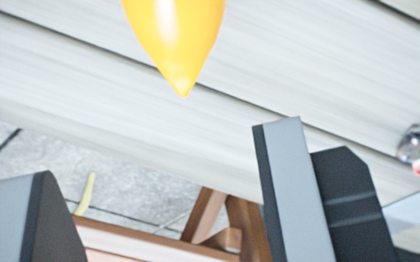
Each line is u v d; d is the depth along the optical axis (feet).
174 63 1.089
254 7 1.250
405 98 1.443
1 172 6.359
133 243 2.917
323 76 1.402
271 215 0.341
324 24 1.274
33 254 0.357
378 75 1.386
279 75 1.409
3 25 1.338
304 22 1.273
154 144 1.664
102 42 1.361
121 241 2.909
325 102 1.475
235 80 1.434
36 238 0.366
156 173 6.166
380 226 0.341
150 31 1.038
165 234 7.215
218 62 1.388
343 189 0.363
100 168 6.164
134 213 6.865
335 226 0.349
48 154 6.025
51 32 1.361
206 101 1.503
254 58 1.370
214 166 1.731
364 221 0.348
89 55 1.398
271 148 0.374
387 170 1.690
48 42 1.372
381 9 1.241
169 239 2.954
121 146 1.683
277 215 0.340
